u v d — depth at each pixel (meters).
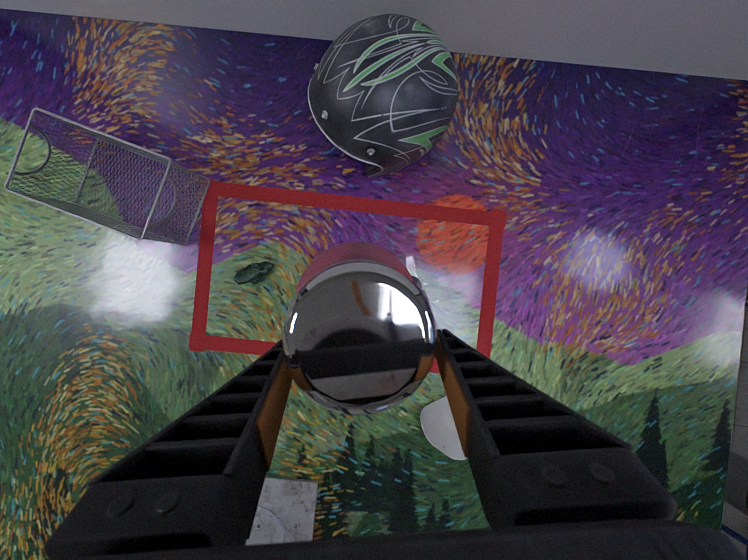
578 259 0.777
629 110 0.774
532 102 0.775
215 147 0.778
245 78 0.777
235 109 0.778
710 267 0.775
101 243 0.781
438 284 0.778
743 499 1.286
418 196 0.777
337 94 0.534
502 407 0.094
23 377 0.784
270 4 0.684
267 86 0.777
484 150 0.776
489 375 0.113
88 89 0.779
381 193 0.778
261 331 0.781
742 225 0.774
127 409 0.784
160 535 0.064
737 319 0.776
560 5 0.617
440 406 0.775
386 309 0.110
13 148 0.780
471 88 0.775
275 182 0.778
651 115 0.774
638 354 0.778
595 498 0.066
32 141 0.780
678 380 0.778
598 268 0.777
